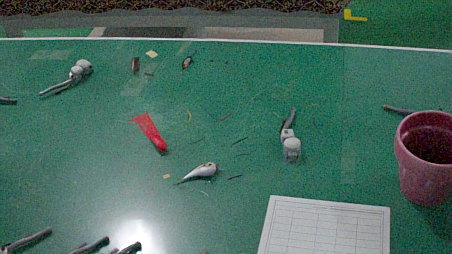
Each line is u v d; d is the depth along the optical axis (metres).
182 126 1.043
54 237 0.841
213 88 1.137
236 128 1.024
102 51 1.312
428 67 1.135
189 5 1.611
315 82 1.123
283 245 0.792
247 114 1.056
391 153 0.930
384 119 1.007
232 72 1.180
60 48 1.350
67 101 1.150
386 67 1.147
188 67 1.212
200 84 1.153
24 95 1.188
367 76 1.125
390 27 2.823
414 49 1.197
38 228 0.859
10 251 0.812
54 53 1.332
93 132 1.054
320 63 1.179
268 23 1.619
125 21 1.709
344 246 0.779
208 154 0.972
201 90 1.135
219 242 0.810
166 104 1.106
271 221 0.832
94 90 1.174
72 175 0.958
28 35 3.147
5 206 0.906
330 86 1.107
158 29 2.031
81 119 1.092
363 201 0.848
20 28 1.805
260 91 1.113
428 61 1.154
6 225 0.869
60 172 0.967
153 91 1.149
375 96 1.067
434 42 2.670
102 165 0.973
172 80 1.176
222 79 1.161
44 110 1.132
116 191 0.916
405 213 0.818
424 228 0.790
